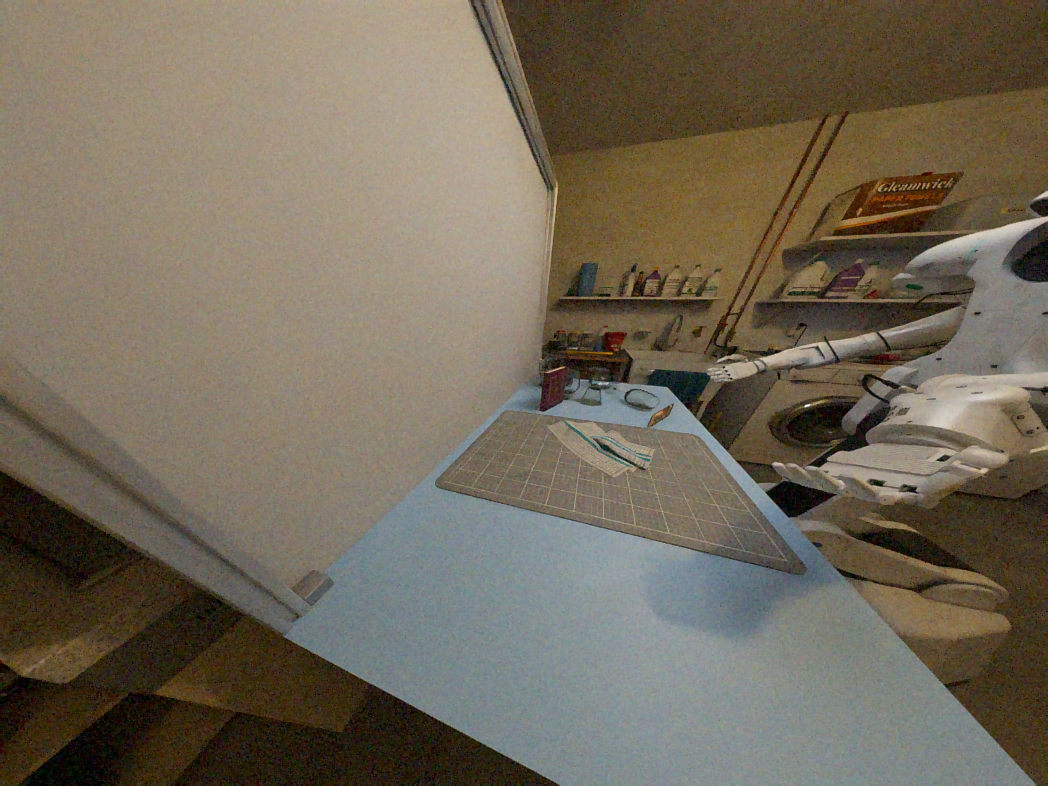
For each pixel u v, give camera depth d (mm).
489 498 450
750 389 1555
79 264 133
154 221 152
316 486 287
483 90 429
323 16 207
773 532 389
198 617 262
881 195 1173
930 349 1599
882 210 1198
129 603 207
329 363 272
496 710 212
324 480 295
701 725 206
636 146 1472
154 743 523
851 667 242
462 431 631
